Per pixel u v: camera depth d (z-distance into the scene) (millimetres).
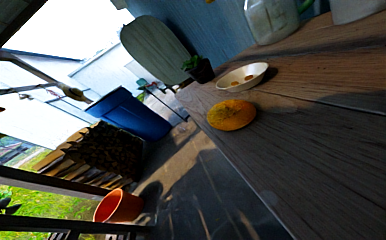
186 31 1224
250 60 385
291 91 187
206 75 410
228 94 283
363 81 141
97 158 1247
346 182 88
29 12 1547
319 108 142
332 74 172
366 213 74
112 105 1432
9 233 1994
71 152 1092
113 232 745
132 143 1839
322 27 307
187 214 848
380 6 246
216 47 1038
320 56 218
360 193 81
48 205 2188
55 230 594
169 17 1236
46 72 5777
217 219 738
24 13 1541
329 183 92
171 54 1312
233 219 701
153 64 1320
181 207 908
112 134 1670
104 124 1719
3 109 1059
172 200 989
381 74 136
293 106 163
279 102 182
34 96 4274
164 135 1903
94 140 1376
